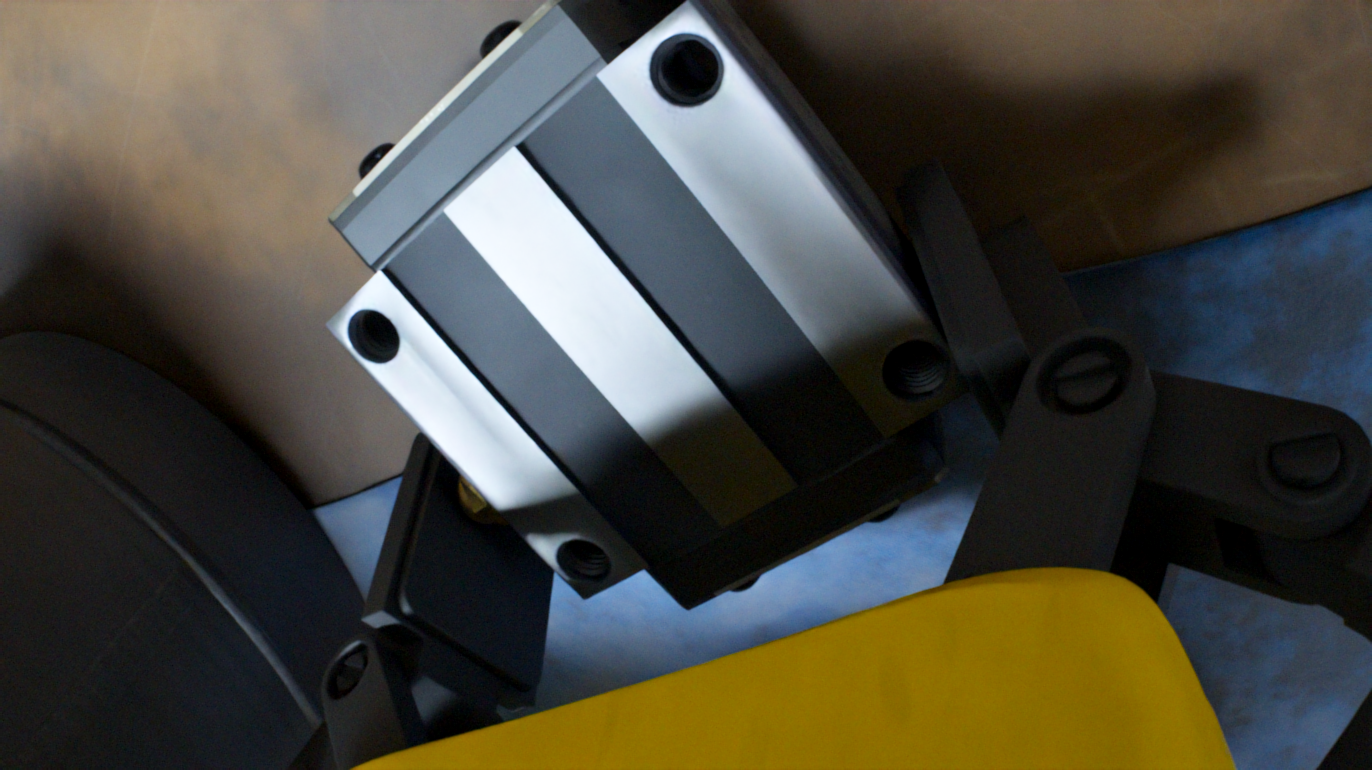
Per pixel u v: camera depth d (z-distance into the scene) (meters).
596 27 0.095
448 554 0.128
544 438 0.121
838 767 0.057
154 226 0.152
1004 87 0.116
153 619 0.134
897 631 0.063
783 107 0.094
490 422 0.120
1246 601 0.149
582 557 0.134
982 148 0.121
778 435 0.114
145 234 0.153
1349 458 0.060
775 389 0.111
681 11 0.090
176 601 0.139
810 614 0.168
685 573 0.127
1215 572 0.076
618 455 0.120
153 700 0.127
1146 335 0.127
